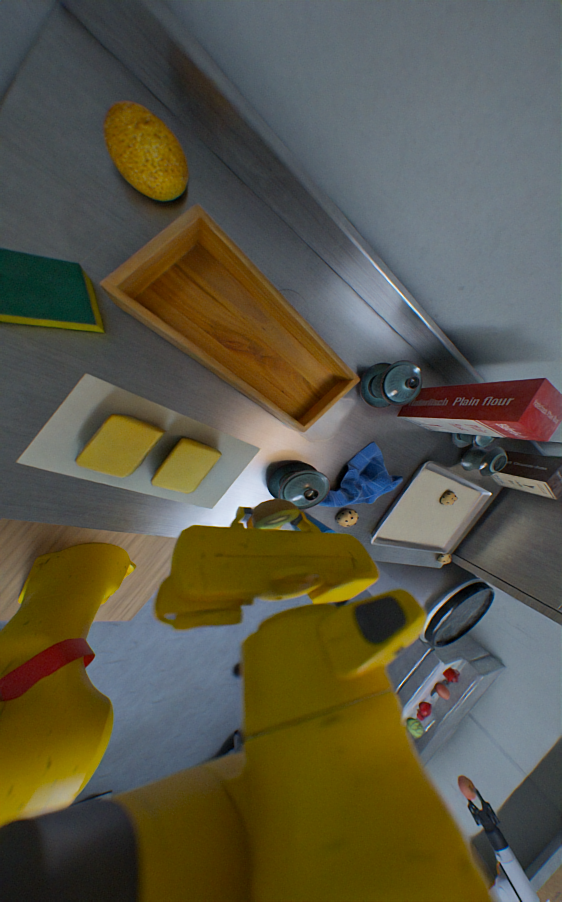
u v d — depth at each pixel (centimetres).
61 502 30.7
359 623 13.3
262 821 9.0
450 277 32.7
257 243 29.6
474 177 22.2
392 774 9.2
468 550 84.4
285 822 8.5
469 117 19.0
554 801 127.0
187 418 33.3
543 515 74.1
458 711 146.9
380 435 49.8
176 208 25.6
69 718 25.2
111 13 18.2
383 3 15.8
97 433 26.6
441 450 60.4
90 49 20.1
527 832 128.3
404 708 141.9
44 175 21.4
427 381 49.9
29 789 20.9
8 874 6.9
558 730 136.3
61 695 26.6
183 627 13.8
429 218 26.8
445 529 75.3
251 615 179.9
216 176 26.0
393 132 21.4
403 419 50.9
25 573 46.4
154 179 22.5
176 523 38.1
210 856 8.9
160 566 57.8
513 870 96.1
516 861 98.0
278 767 9.5
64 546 47.6
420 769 9.9
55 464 29.0
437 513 69.8
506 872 96.9
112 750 169.7
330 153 24.5
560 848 107.9
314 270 33.4
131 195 23.9
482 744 154.1
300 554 21.4
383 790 8.7
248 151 23.7
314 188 25.2
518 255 27.0
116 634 138.3
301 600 198.6
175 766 207.8
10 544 43.8
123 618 58.6
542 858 115.3
